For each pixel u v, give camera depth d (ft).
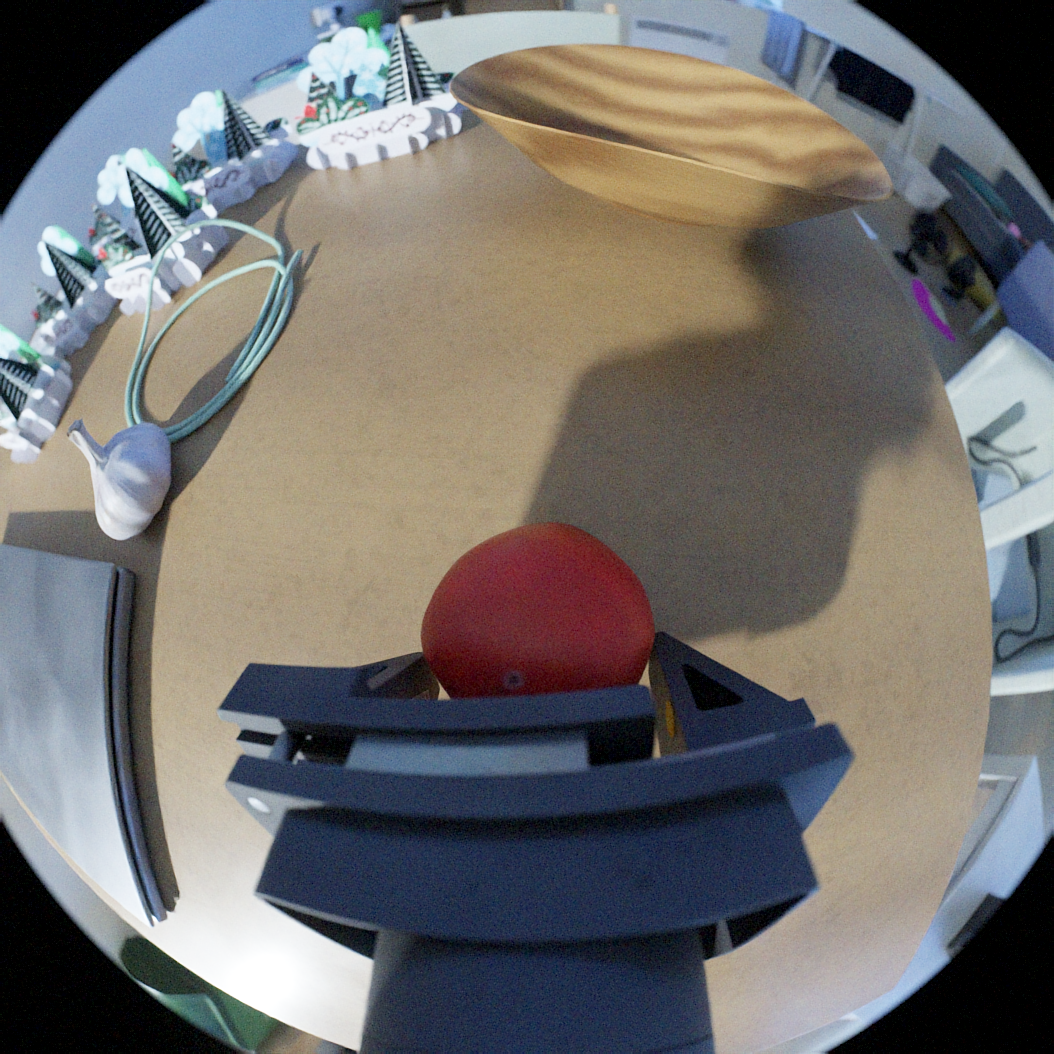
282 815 0.175
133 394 0.684
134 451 0.487
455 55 1.391
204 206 0.670
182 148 0.681
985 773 0.904
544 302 0.666
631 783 0.173
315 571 0.547
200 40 0.882
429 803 0.173
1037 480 0.650
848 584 0.509
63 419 0.703
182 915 0.351
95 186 0.983
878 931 0.304
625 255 0.700
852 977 0.267
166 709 0.486
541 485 0.570
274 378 0.651
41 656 0.430
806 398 0.599
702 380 0.611
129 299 0.750
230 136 0.732
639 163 0.438
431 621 0.342
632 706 0.218
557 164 0.550
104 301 0.786
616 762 0.229
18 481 0.664
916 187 4.332
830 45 2.569
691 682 0.355
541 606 0.312
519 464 0.580
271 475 0.594
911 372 0.617
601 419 0.595
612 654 0.312
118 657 0.473
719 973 0.336
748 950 0.347
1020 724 2.122
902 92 2.416
